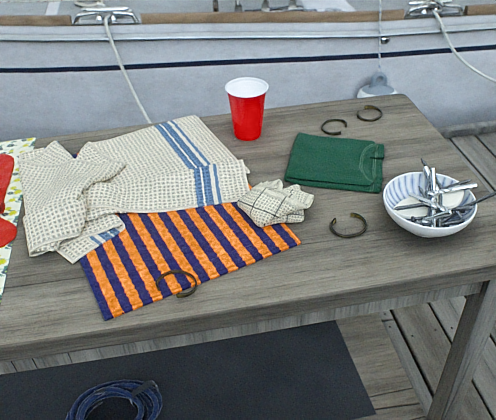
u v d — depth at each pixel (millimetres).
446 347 1821
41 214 994
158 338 936
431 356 1796
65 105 2963
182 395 1446
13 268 955
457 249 955
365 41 2754
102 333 844
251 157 1197
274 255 960
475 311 1058
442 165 1152
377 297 914
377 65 2844
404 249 960
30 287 918
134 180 1134
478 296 1040
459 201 970
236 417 1392
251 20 2665
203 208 1060
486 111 3162
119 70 2812
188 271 931
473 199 977
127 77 2741
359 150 1189
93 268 943
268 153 1207
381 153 1184
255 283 910
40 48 2744
